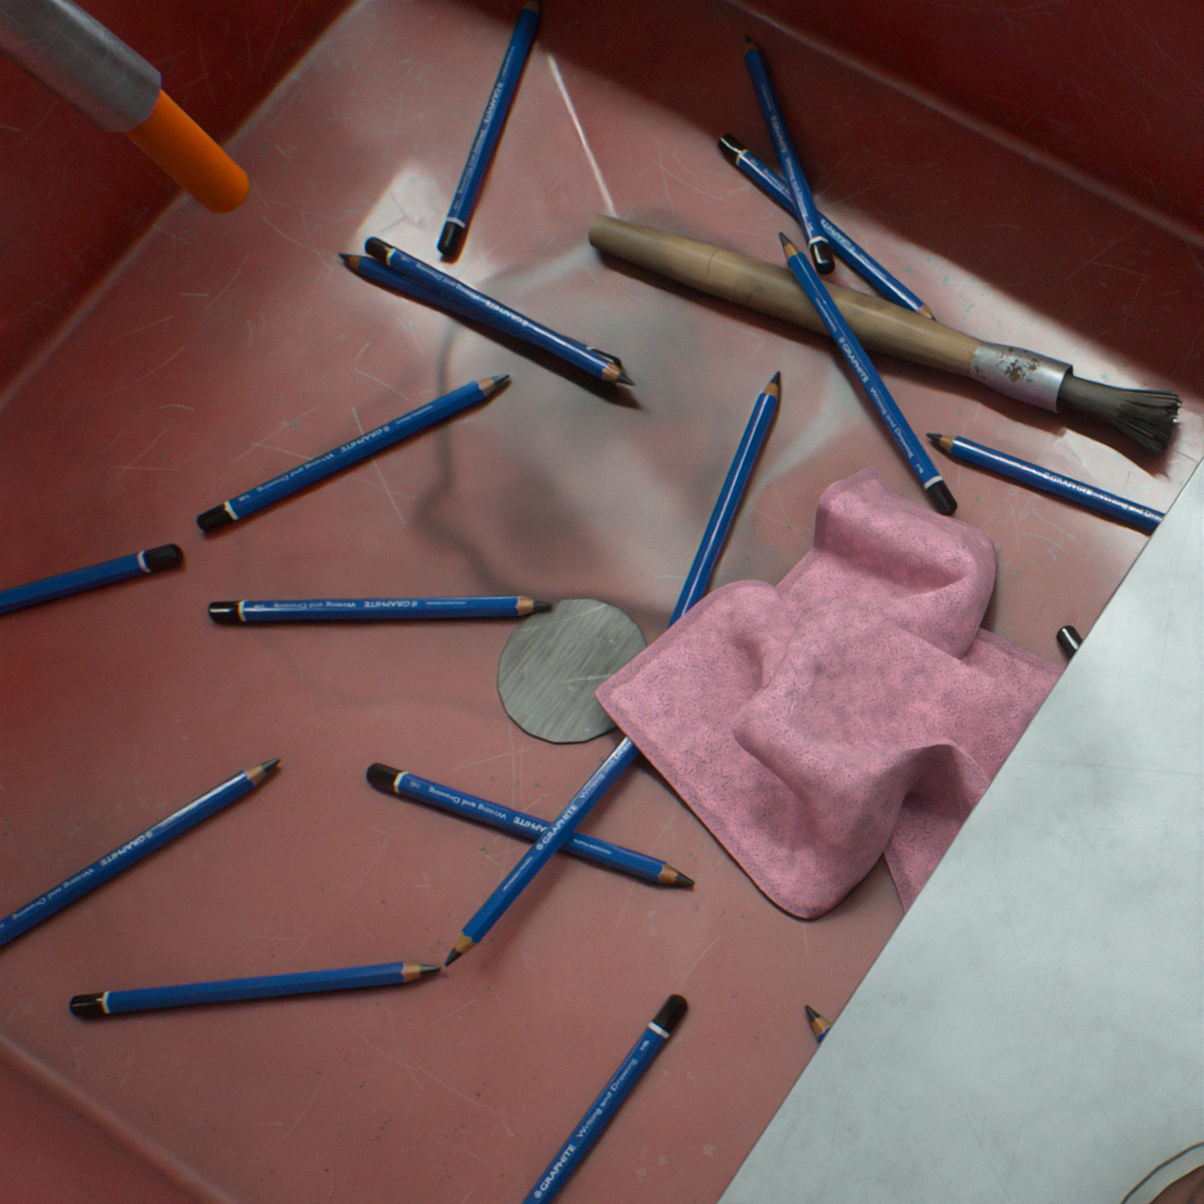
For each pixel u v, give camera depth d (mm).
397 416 698
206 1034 623
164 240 726
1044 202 723
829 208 724
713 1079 615
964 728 636
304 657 667
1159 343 702
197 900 638
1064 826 510
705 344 705
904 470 686
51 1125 578
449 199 729
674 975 626
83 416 701
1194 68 628
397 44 754
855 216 723
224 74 722
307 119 743
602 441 692
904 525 650
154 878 641
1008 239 718
